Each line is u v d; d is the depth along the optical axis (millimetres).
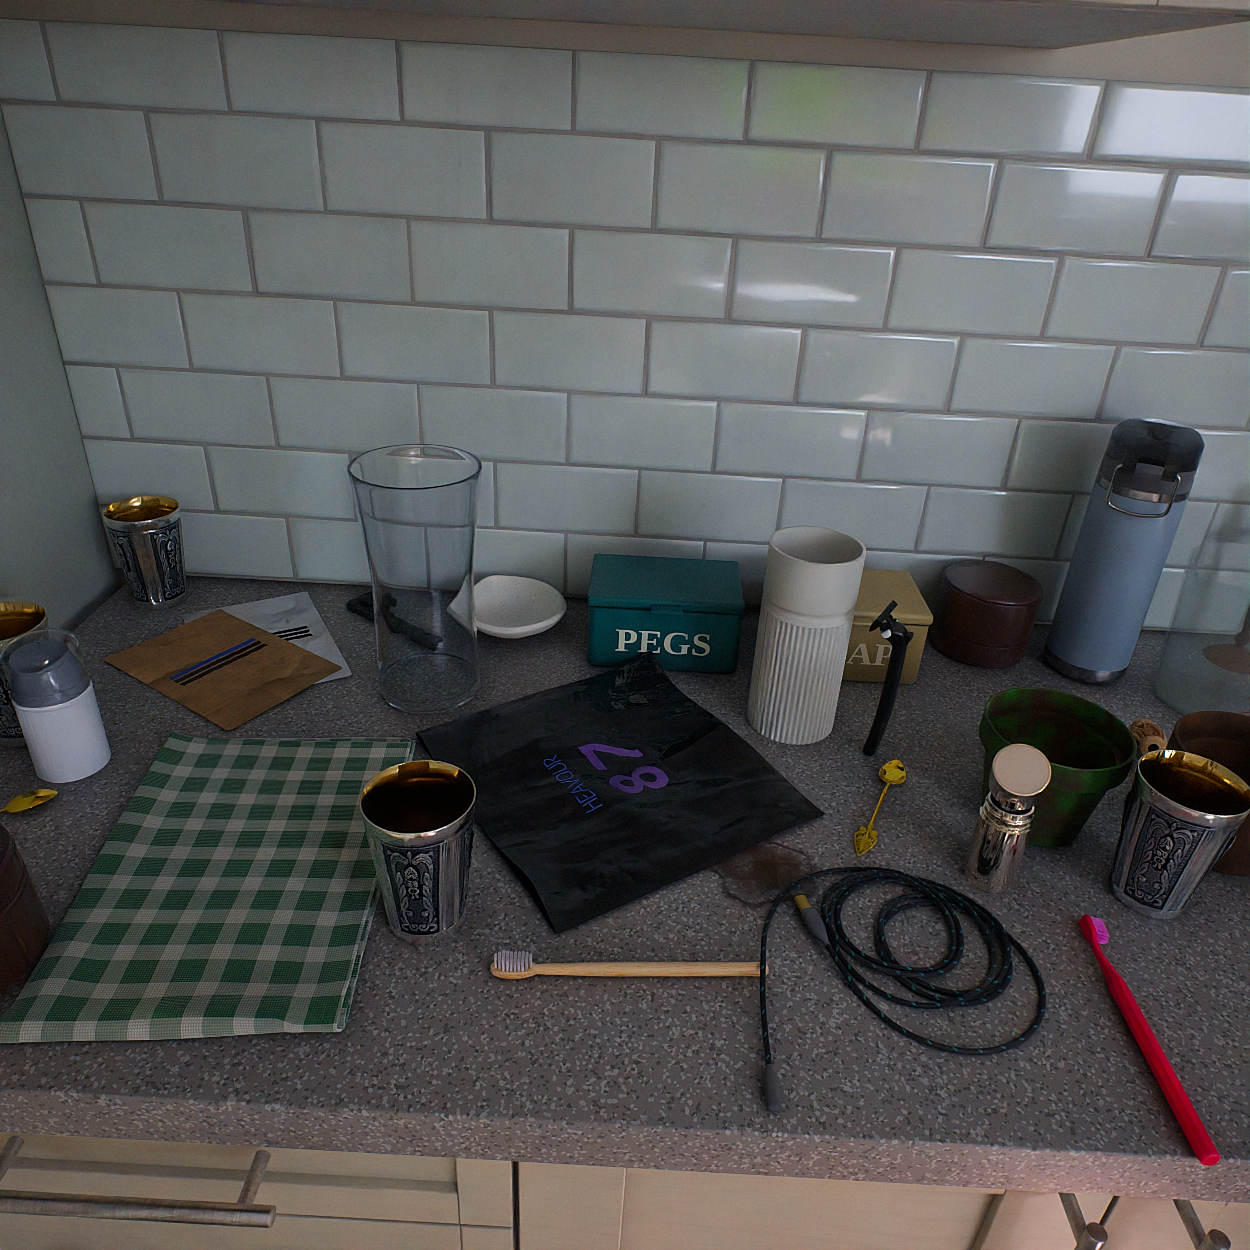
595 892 654
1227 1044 576
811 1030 570
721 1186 618
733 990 593
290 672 884
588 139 822
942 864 703
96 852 671
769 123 812
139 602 976
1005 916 660
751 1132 511
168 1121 520
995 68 795
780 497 982
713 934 632
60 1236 672
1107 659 920
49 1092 511
